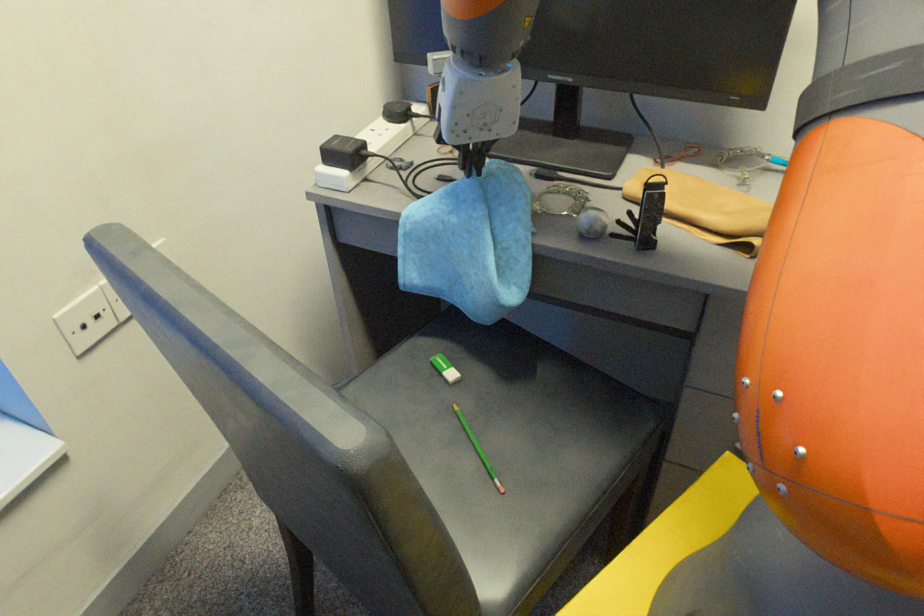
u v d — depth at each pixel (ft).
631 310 2.892
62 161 3.019
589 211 2.733
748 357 0.953
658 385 4.782
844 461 0.790
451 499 2.775
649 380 4.791
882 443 0.761
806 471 0.837
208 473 4.509
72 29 2.914
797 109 1.030
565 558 2.739
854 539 0.812
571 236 2.826
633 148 3.468
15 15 2.683
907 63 0.802
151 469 4.046
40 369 3.170
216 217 3.834
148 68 3.209
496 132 2.605
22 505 3.261
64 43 2.896
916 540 0.763
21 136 2.819
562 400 3.195
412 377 3.359
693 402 3.010
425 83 4.089
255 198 3.896
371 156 3.111
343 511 1.524
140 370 3.769
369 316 4.079
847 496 0.796
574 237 2.819
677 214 2.849
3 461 3.232
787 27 2.616
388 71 3.967
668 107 3.507
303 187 4.022
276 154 3.809
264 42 3.424
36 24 2.767
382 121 3.602
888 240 0.776
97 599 3.823
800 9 2.967
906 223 0.768
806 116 0.970
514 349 3.498
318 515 2.051
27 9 2.720
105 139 3.198
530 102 3.851
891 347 0.758
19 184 2.860
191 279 1.771
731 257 2.660
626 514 3.624
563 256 2.775
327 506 1.699
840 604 1.189
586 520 2.734
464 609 2.022
